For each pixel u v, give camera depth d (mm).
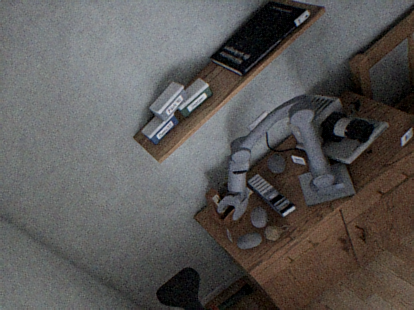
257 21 1250
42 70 1201
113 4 1139
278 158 1628
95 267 1896
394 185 1452
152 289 2171
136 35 1219
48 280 1425
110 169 1532
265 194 1602
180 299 1672
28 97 1243
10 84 1200
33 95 1244
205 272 2222
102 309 1666
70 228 1675
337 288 1993
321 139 1503
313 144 1291
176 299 1685
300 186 1560
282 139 1713
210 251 2102
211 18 1257
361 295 1911
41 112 1290
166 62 1309
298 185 1567
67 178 1497
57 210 1587
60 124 1339
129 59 1263
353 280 1961
